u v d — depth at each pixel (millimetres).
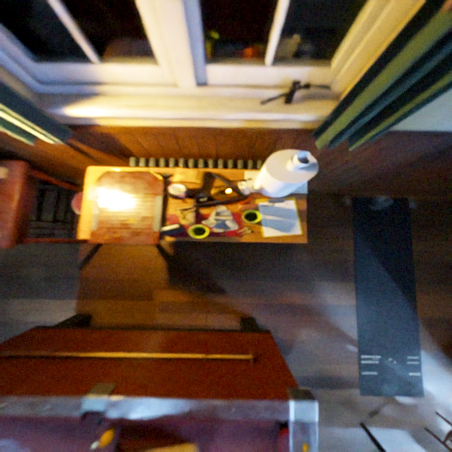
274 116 594
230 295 1502
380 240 1553
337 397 1414
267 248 1548
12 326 1472
